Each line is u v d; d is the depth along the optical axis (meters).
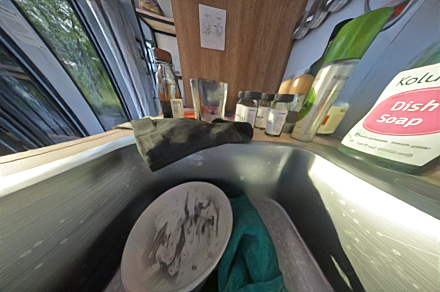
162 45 1.561
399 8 0.222
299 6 0.498
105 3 1.673
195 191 0.241
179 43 0.515
